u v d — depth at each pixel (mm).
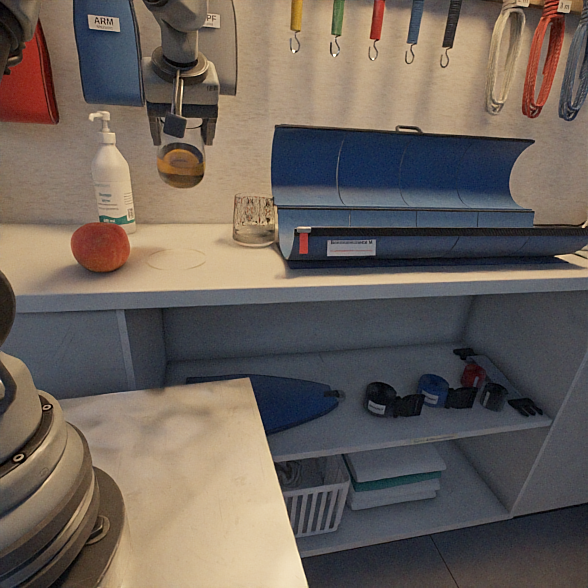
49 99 691
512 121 938
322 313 1049
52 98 692
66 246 680
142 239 744
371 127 875
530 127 954
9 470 235
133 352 595
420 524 972
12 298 234
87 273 566
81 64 647
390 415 855
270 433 789
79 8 620
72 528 275
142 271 585
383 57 816
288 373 994
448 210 780
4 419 233
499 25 776
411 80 848
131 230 773
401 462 970
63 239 718
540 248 697
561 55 892
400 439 796
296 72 795
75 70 718
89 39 636
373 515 989
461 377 1015
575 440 923
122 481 418
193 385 581
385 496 981
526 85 835
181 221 880
